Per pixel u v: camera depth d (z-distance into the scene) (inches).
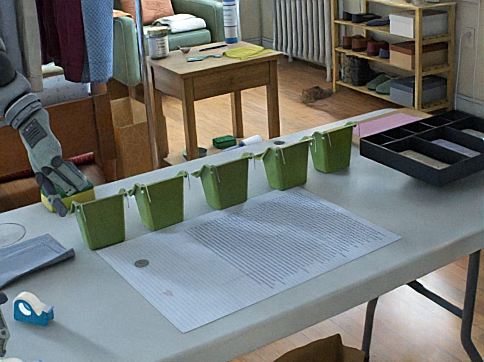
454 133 55.86
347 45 170.48
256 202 51.69
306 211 49.82
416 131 58.18
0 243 47.91
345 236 46.04
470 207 48.74
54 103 115.91
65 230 49.30
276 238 46.40
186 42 176.82
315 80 189.19
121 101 142.28
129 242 47.06
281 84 187.28
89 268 44.13
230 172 50.05
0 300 35.29
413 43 155.16
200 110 170.26
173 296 40.58
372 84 166.48
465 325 58.72
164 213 48.35
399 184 53.14
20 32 88.40
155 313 39.08
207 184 50.52
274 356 81.16
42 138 41.92
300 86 184.51
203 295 40.51
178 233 47.88
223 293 40.59
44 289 41.96
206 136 152.74
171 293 40.89
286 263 43.33
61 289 41.89
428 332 83.06
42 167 41.83
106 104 118.18
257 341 37.98
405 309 88.06
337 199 51.39
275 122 116.58
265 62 111.88
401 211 48.92
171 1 197.74
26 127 42.43
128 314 39.10
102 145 120.22
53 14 96.93
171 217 48.77
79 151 119.33
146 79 108.25
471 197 50.23
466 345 59.43
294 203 51.14
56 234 48.79
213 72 107.50
